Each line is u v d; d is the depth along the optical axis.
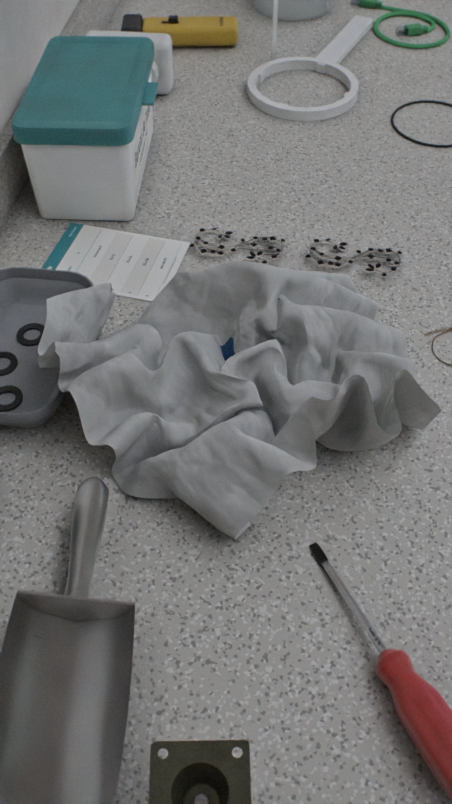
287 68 0.953
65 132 0.682
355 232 0.752
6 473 0.576
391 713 0.465
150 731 0.459
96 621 0.497
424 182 0.804
